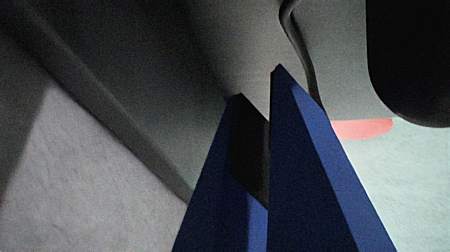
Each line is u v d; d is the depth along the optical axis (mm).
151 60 308
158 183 367
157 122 311
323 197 134
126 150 312
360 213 140
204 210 161
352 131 2525
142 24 297
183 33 386
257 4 388
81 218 251
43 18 191
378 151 2681
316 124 170
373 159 2674
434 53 154
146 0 307
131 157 320
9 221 196
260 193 172
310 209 134
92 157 267
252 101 539
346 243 120
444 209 2580
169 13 353
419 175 2631
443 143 2657
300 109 165
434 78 155
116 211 292
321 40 435
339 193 136
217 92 496
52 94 232
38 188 216
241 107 190
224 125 186
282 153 155
